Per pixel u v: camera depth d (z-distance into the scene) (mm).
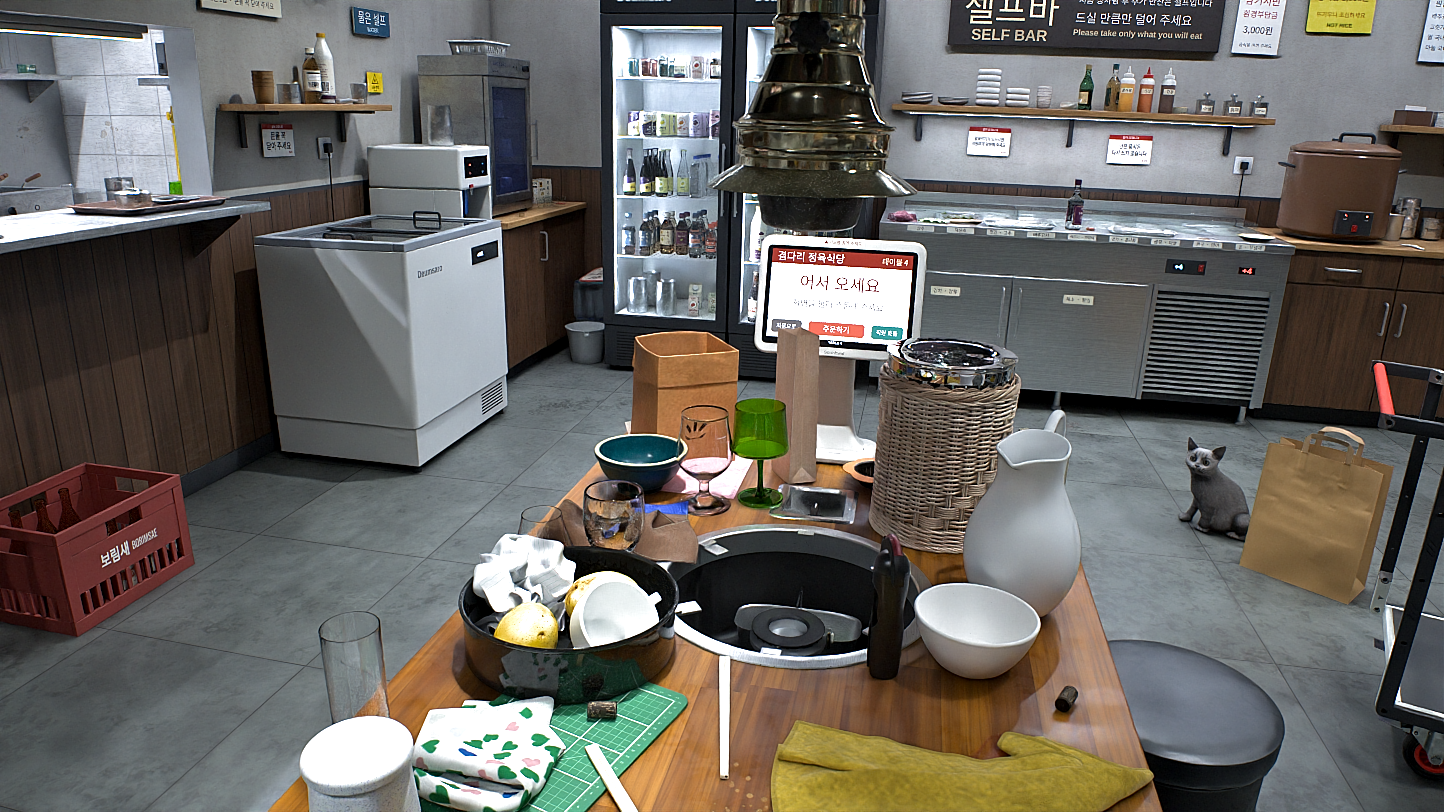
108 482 2688
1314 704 2171
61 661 2212
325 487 3292
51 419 2621
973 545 1140
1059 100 4607
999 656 988
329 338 3335
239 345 3381
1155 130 4551
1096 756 901
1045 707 987
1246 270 3974
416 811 772
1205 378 4143
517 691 966
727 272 4576
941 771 874
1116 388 4217
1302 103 4373
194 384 3174
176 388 3094
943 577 1265
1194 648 2408
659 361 1551
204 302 3188
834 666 1053
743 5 4184
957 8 4557
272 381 3443
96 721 2001
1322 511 2673
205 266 3177
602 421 4064
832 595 1407
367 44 3988
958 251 4215
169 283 3022
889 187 997
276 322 3364
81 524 2305
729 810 830
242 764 1893
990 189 4802
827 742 917
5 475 2487
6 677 2137
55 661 2210
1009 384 1299
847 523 1423
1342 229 3969
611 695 977
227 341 3318
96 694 2094
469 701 969
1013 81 4627
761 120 997
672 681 1020
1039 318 4201
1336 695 2206
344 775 723
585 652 946
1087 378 4233
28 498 2565
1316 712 2141
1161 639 2449
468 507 3164
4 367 2459
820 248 1618
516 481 3394
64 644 2283
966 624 1105
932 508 1323
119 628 2365
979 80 4516
